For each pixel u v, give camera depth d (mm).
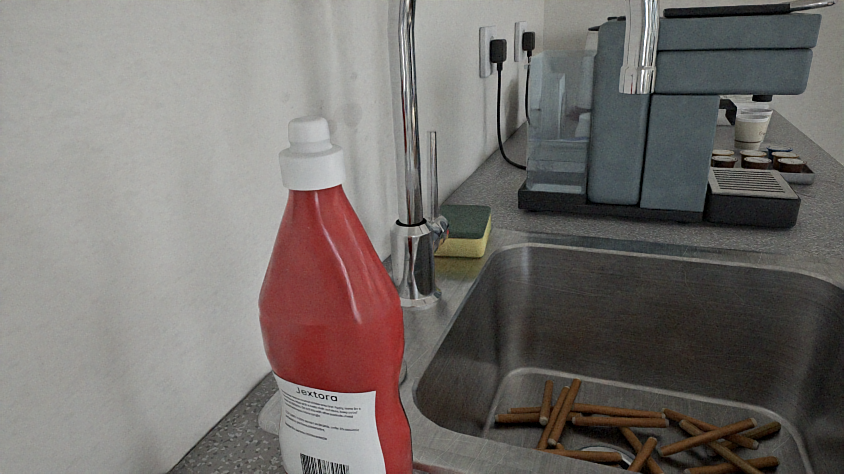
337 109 523
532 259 680
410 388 424
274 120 432
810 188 832
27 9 252
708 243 659
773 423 600
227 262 396
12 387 261
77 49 276
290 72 447
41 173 264
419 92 717
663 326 649
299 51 456
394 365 284
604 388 682
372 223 618
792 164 851
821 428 547
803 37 598
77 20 274
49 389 278
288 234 265
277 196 445
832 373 543
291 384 291
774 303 600
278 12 425
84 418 298
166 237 341
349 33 531
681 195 699
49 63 263
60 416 285
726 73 635
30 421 270
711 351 638
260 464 360
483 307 615
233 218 397
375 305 268
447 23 795
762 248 639
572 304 680
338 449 296
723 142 1123
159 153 330
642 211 723
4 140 247
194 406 377
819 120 1423
